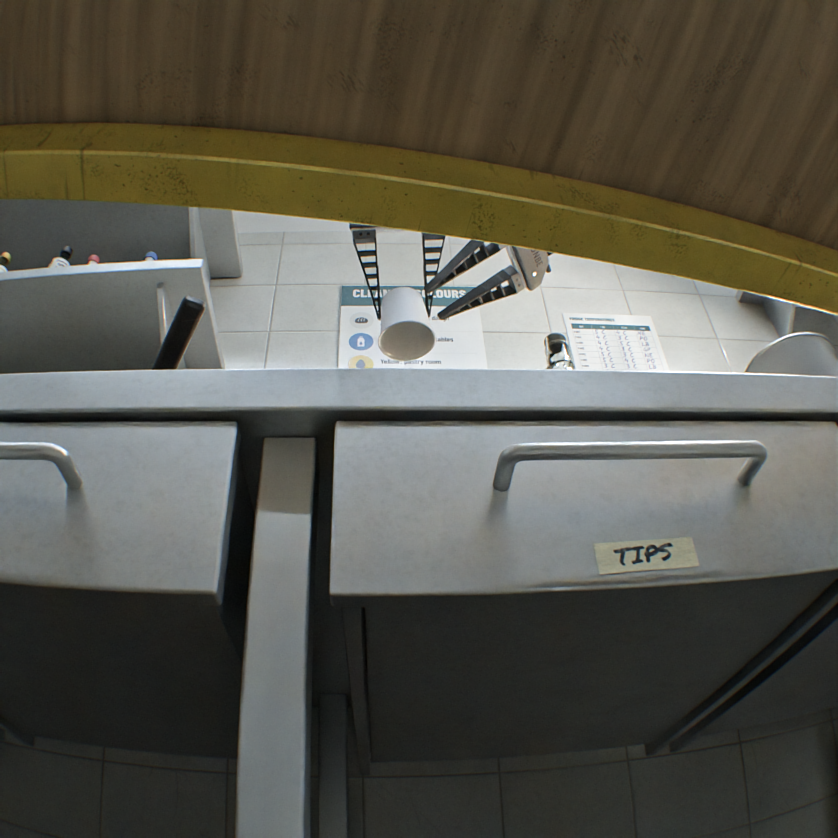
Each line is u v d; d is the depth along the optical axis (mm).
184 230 1525
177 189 360
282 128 373
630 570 450
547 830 950
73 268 1232
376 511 471
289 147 365
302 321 1562
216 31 323
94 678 604
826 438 524
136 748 824
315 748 1020
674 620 527
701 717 749
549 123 376
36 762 954
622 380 542
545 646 550
